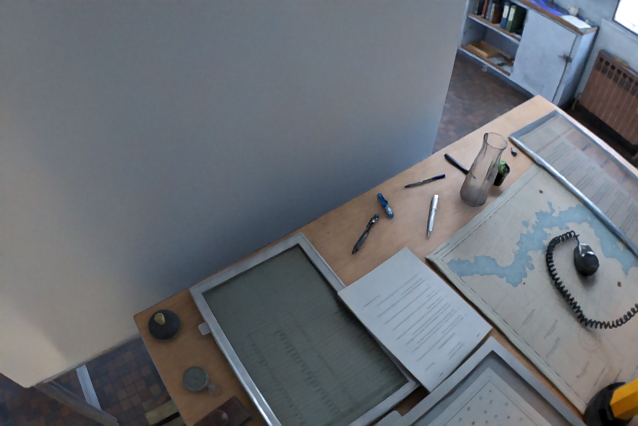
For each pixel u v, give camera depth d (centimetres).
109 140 65.4
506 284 84.5
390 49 92.1
